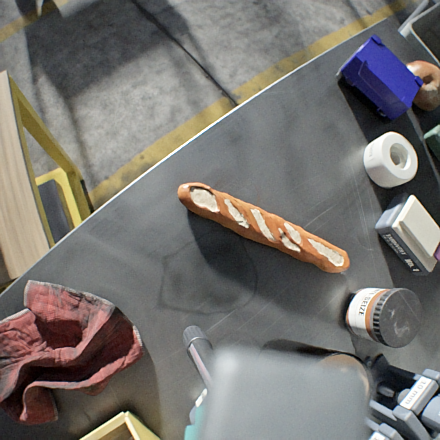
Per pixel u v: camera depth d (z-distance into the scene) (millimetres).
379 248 452
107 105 1310
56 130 1251
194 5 1474
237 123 434
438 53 997
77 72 1303
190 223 402
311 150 451
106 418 346
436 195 493
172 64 1397
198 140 420
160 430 357
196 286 393
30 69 1259
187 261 395
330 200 446
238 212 389
